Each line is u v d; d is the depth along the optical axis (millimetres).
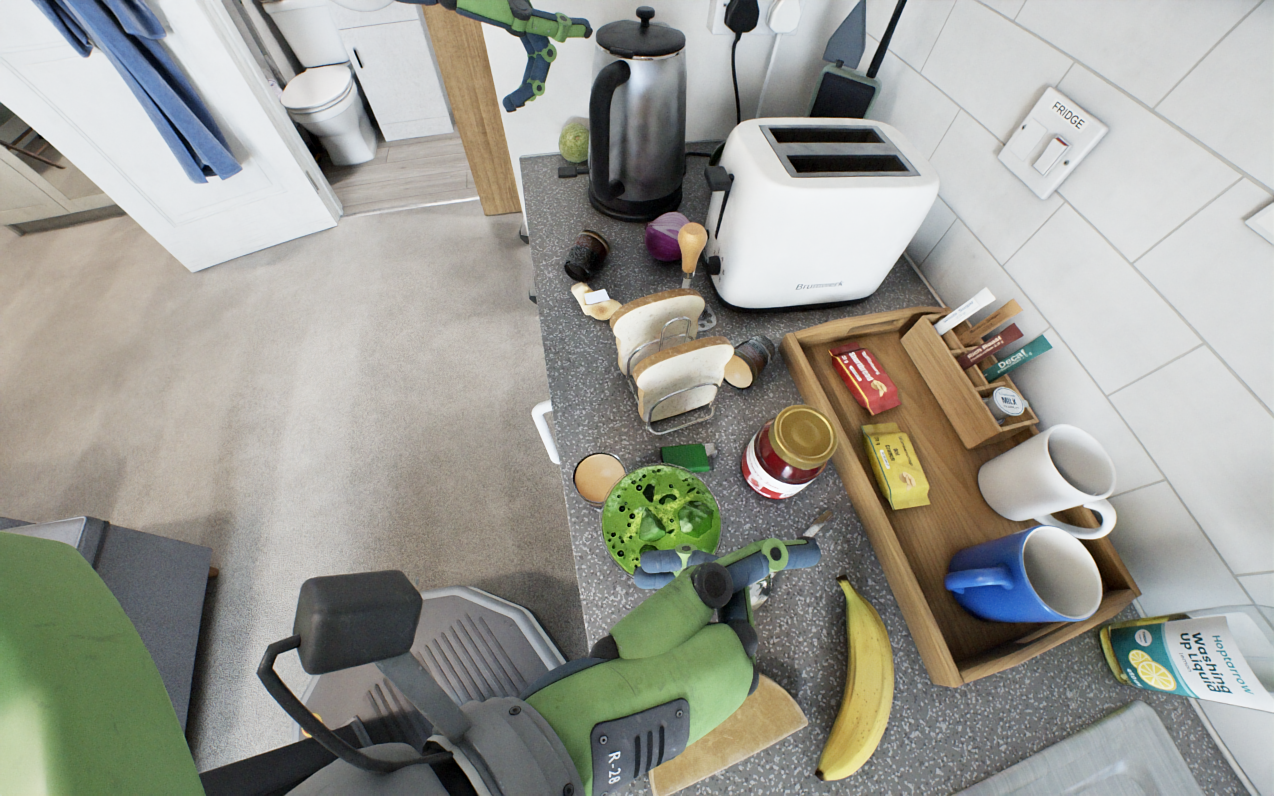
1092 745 325
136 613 853
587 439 459
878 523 397
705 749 303
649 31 464
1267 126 253
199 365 1507
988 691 351
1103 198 367
